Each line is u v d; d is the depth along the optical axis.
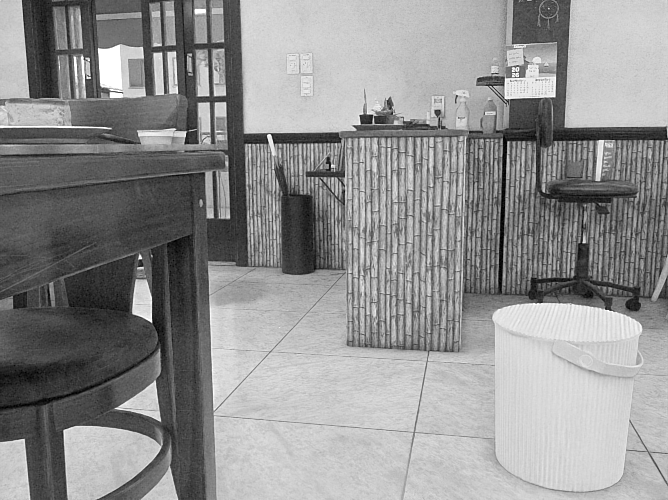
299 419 1.860
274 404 1.970
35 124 0.635
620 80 3.161
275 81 3.991
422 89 3.816
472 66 3.738
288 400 2.000
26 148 0.516
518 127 3.234
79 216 0.626
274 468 1.579
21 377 0.860
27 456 0.869
